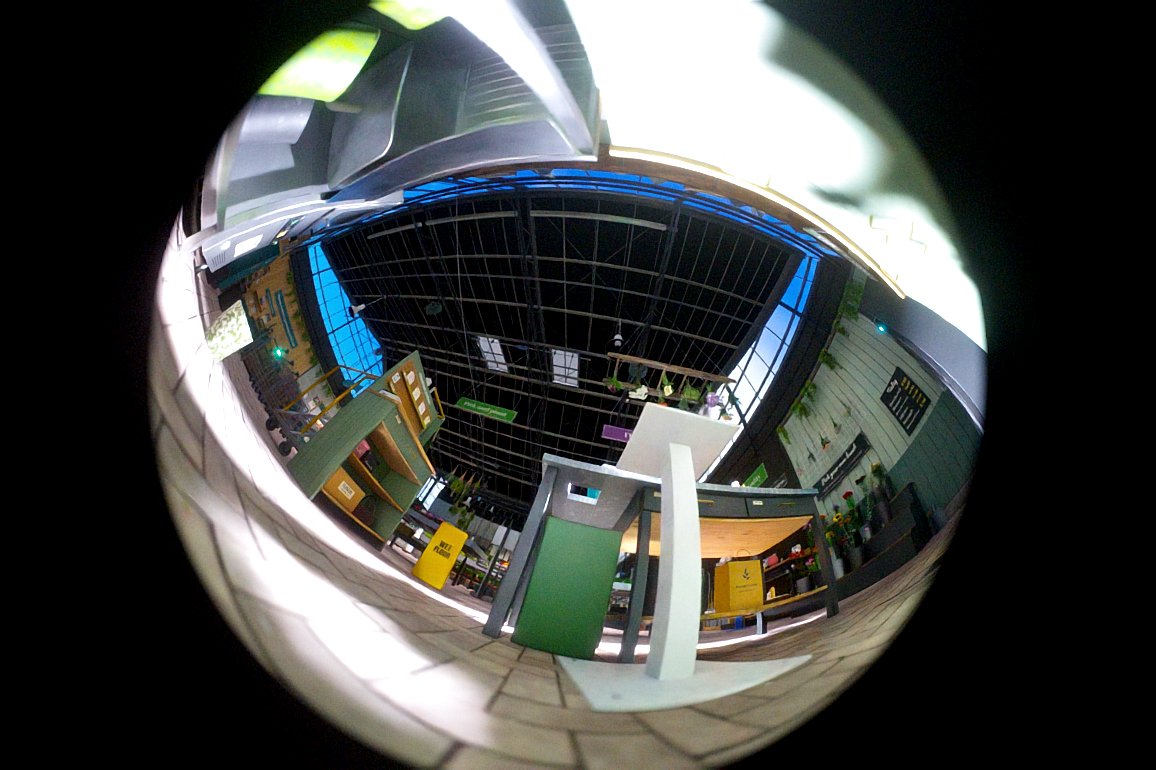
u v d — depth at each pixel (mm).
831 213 253
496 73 309
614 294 5583
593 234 4479
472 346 8924
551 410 9803
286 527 191
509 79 327
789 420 3109
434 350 9730
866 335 1434
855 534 845
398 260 5936
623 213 3935
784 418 3269
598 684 201
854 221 196
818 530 678
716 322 5242
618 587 2353
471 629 472
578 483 1204
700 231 3705
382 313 8692
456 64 247
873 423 1204
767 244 3263
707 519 921
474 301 6757
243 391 631
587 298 5897
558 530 914
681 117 215
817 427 2336
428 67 191
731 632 1257
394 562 1179
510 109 402
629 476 1090
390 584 489
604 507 1298
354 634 90
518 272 5735
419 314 8115
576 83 326
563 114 256
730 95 107
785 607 567
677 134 285
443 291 6853
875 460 1032
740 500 970
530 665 290
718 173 386
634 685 192
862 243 247
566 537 889
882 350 1134
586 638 522
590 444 9660
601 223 4233
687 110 186
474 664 199
